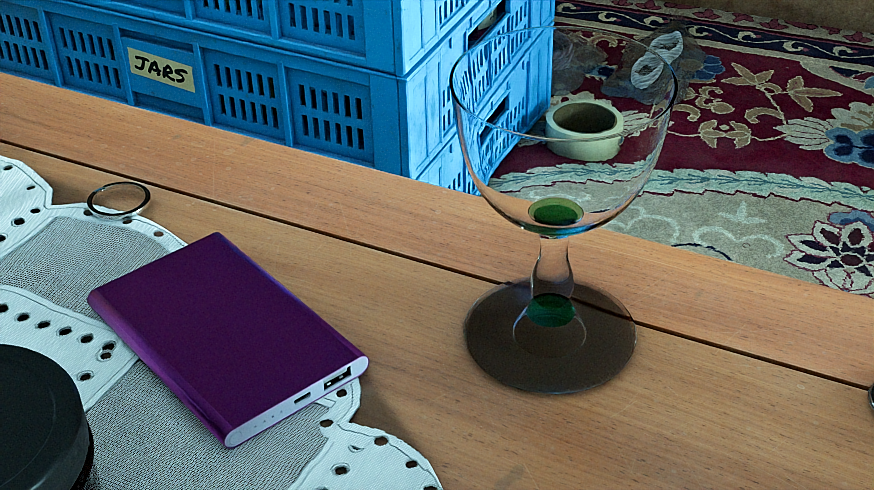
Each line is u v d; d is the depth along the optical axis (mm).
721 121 1566
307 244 551
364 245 551
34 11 1335
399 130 1188
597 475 438
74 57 1349
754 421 457
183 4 1228
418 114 1198
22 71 1403
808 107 1589
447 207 570
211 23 1219
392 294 521
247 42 1210
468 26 1257
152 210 574
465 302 516
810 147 1513
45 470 372
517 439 453
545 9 1469
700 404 465
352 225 560
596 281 524
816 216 1398
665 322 502
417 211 568
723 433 453
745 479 435
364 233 555
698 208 1416
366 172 595
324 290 524
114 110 647
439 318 508
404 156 1204
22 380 405
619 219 1402
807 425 455
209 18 1223
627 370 481
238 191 584
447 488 434
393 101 1169
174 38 1255
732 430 454
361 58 1156
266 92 1248
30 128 634
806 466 439
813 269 1322
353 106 1206
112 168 603
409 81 1152
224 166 602
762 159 1494
